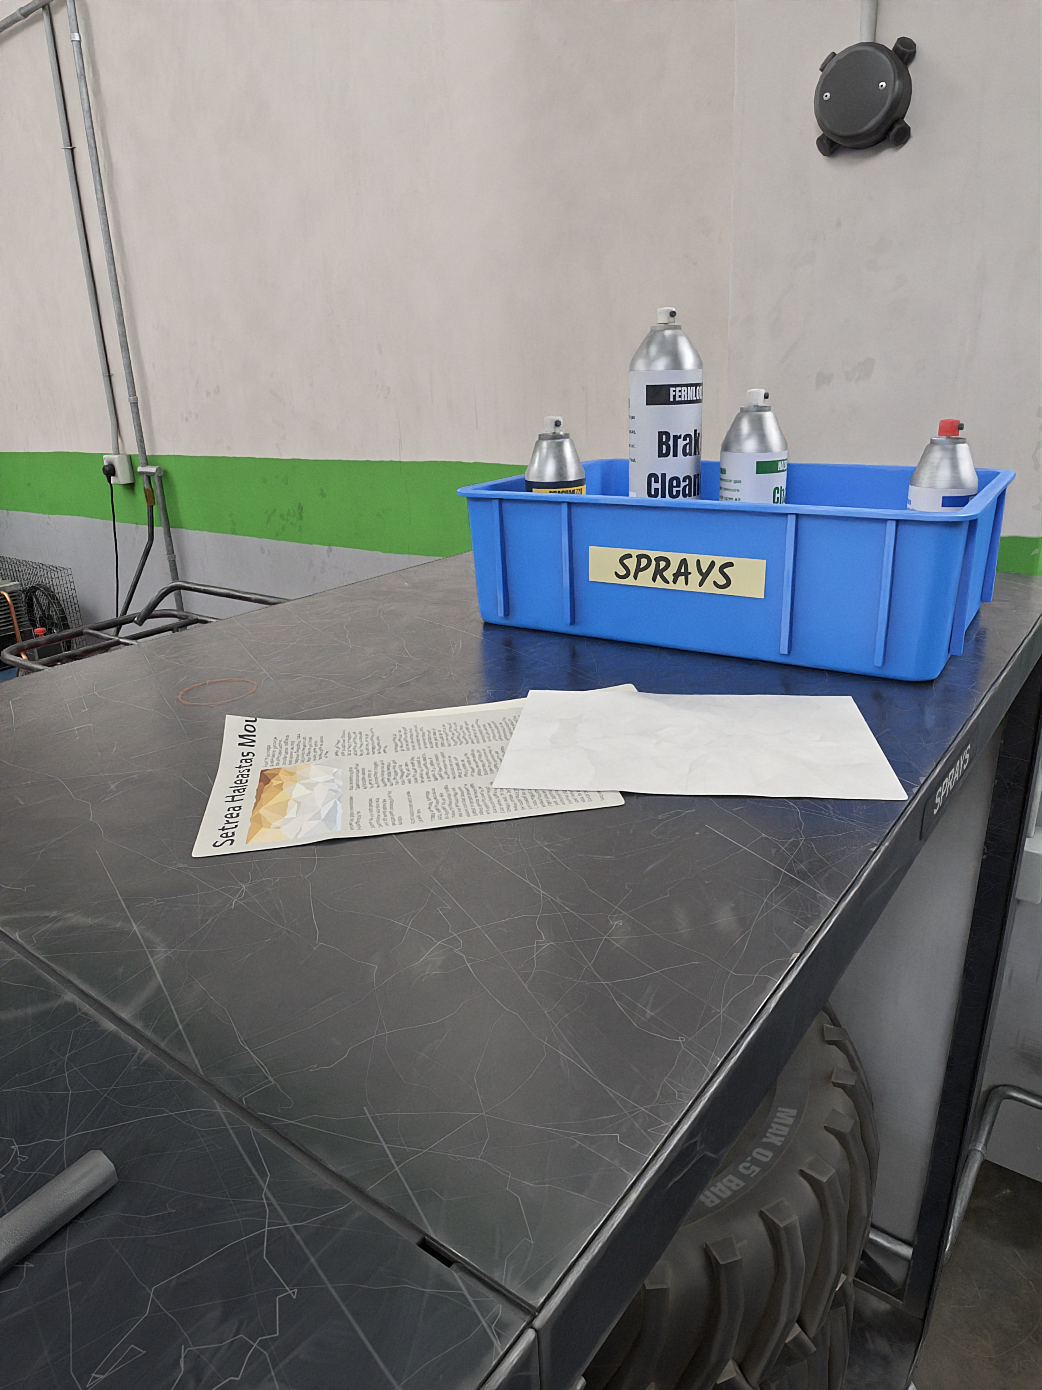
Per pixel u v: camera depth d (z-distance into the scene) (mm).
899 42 855
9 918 371
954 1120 1107
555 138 1559
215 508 2489
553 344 1690
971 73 841
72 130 2375
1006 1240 1496
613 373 1634
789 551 601
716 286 1472
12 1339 202
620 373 1625
